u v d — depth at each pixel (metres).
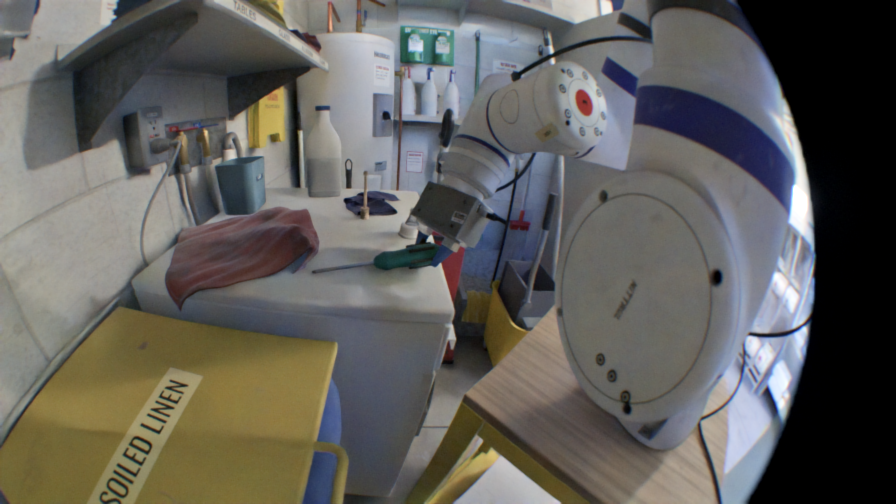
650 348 0.093
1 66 0.103
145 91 0.424
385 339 0.394
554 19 0.910
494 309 1.193
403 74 1.203
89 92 0.270
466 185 0.389
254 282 0.420
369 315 0.377
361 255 0.495
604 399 0.122
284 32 0.380
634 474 0.141
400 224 0.622
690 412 0.125
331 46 0.995
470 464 0.731
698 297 0.064
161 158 0.462
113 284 0.419
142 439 0.200
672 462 0.121
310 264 0.468
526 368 0.312
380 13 1.255
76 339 0.294
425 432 0.999
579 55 0.984
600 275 0.140
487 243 1.846
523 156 1.458
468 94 1.422
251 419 0.242
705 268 0.060
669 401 0.071
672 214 0.081
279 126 1.064
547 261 1.602
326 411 0.278
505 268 1.152
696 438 0.121
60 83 0.227
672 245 0.082
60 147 0.267
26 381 0.207
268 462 0.204
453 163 0.390
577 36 0.937
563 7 0.981
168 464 0.185
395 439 0.533
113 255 0.418
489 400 0.279
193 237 0.558
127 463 0.172
